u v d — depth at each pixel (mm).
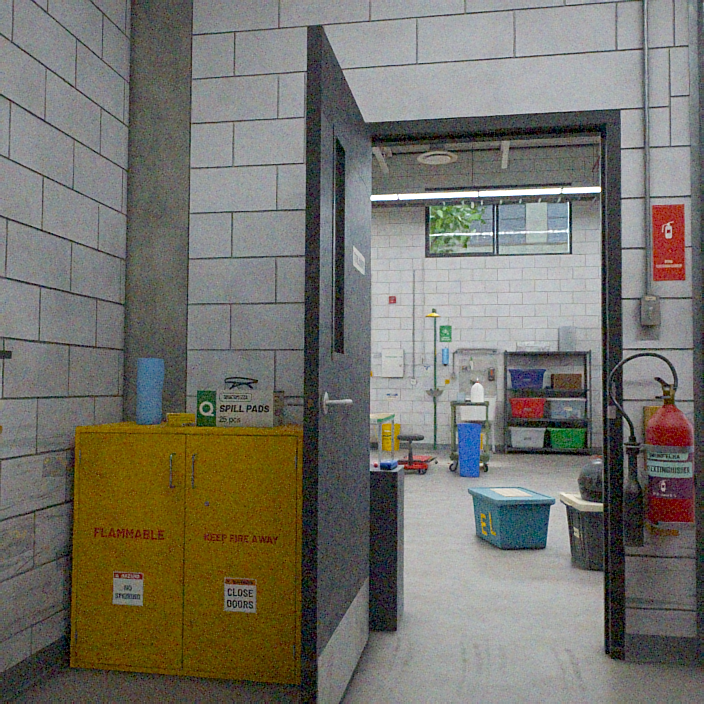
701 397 2899
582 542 4386
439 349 12526
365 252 2995
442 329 12531
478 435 8697
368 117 3183
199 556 2724
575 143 12221
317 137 2175
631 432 2785
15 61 2553
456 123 3111
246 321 3235
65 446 2856
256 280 3236
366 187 3024
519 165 12437
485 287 12442
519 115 3080
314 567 2119
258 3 3292
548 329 12235
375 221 12814
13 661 2538
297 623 2650
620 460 2938
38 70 2686
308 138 2180
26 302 2613
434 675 2735
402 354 12477
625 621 2914
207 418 2884
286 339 3200
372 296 12764
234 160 3278
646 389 2939
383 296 12731
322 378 2188
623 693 2585
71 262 2903
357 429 2797
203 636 2708
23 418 2595
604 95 3018
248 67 3286
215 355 3252
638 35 3006
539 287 12291
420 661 2873
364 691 2588
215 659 2696
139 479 2777
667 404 2724
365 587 2974
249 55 3288
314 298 2155
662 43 2989
